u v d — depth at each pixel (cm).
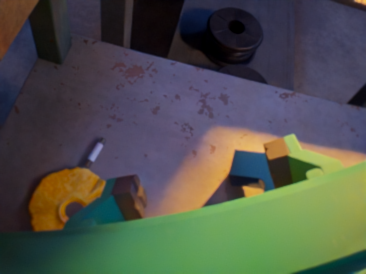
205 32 119.7
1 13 23.4
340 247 7.5
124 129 33.8
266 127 35.9
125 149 32.5
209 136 34.5
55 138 32.1
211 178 31.8
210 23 110.5
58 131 32.6
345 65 148.9
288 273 7.3
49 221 26.3
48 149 31.3
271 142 15.3
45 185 28.6
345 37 160.0
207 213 10.7
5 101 117.5
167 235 10.1
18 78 124.1
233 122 35.8
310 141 35.3
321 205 9.3
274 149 14.7
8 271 9.6
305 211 9.3
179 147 33.4
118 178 16.1
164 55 139.9
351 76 145.4
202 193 30.7
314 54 150.5
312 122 36.8
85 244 10.5
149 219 11.3
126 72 38.0
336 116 37.7
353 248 7.3
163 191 30.4
